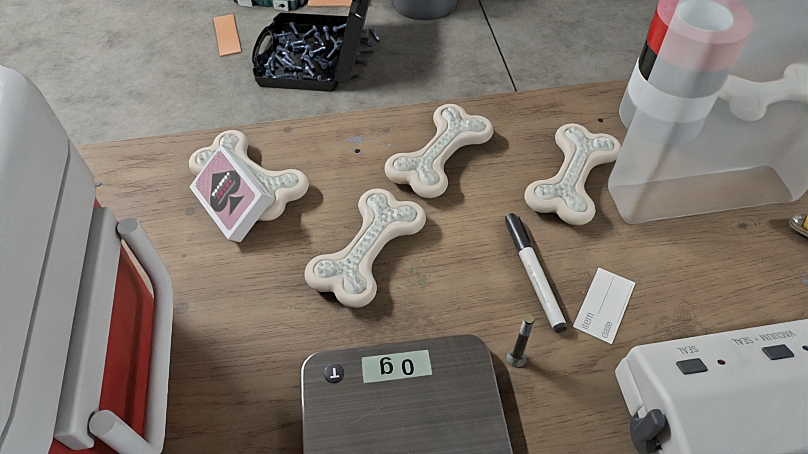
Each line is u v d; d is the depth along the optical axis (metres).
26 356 0.320
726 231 0.636
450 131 0.698
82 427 0.353
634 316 0.579
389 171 0.667
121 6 2.458
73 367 0.364
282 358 0.559
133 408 0.478
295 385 0.544
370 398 0.517
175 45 2.297
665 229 0.639
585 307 0.584
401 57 2.229
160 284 0.498
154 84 2.165
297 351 0.563
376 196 0.639
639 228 0.640
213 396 0.539
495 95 0.767
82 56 2.269
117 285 0.475
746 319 0.575
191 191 0.681
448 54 2.235
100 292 0.404
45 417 0.329
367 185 0.682
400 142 0.720
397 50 2.254
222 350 0.565
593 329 0.570
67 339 0.366
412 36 2.303
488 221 0.649
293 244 0.635
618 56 2.215
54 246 0.366
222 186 0.640
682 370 0.466
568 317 0.579
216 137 0.702
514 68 2.183
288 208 0.664
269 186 0.655
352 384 0.524
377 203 0.632
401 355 0.539
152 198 0.676
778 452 0.427
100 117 2.068
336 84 2.146
